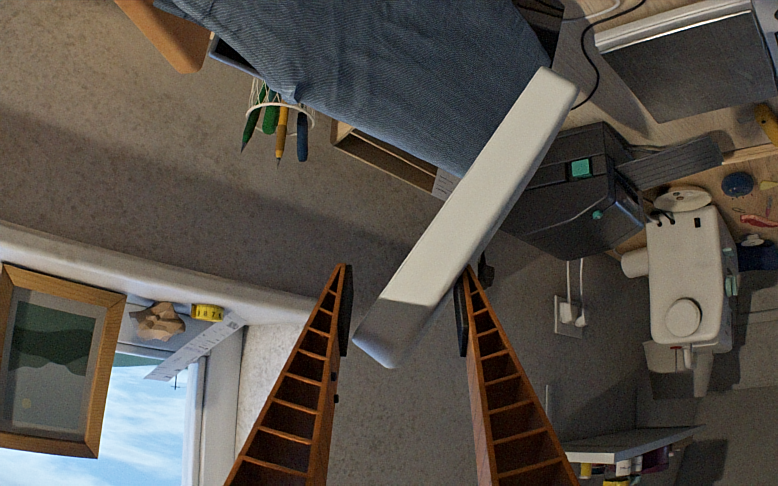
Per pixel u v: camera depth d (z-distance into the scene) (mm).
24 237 443
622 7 543
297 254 731
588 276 1408
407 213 907
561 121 192
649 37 539
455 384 934
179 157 622
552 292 1241
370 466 764
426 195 951
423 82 407
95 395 581
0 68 459
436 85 416
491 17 448
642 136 831
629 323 1606
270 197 712
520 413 137
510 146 187
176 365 719
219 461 766
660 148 863
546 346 1188
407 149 417
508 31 466
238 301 618
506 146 187
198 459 749
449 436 902
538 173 839
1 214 455
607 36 573
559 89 190
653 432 1357
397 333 174
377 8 372
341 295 179
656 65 585
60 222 504
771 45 504
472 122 446
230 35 308
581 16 570
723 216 1123
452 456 901
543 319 1193
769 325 2150
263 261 690
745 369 2184
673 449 1309
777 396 1983
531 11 490
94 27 550
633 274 1398
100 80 553
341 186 808
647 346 1546
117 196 558
